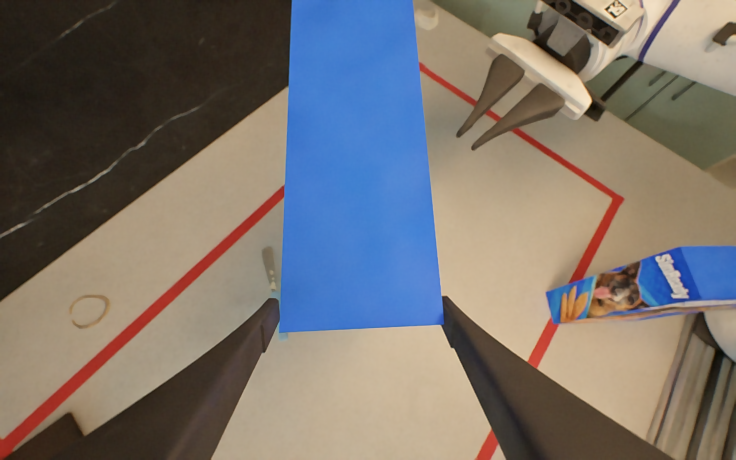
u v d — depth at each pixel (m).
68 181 0.551
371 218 0.146
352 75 0.169
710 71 0.338
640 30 0.355
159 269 0.640
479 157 0.836
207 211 0.696
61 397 0.544
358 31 0.176
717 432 0.609
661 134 1.139
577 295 0.618
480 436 0.595
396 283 0.136
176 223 0.678
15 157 0.469
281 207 0.720
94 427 0.534
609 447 0.066
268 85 0.791
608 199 0.834
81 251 0.635
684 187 0.879
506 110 0.910
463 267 0.716
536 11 0.363
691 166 0.912
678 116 1.069
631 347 0.692
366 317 0.134
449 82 0.925
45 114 0.466
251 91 0.758
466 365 0.107
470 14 1.250
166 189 0.704
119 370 0.568
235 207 0.707
